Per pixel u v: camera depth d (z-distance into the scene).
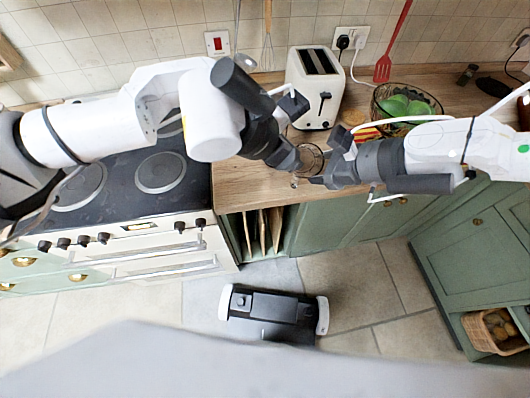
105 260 0.669
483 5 0.775
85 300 1.271
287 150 0.388
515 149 0.240
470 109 0.859
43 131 0.214
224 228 0.852
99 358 0.053
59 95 0.808
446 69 1.003
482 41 0.905
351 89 0.917
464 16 0.804
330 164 0.476
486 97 0.912
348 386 0.053
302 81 0.624
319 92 0.636
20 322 1.189
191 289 1.323
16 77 0.719
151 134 0.271
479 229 0.900
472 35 0.876
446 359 1.102
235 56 0.737
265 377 0.054
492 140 0.248
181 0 0.643
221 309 1.099
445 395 0.051
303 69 0.645
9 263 0.769
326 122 0.722
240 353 0.060
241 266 1.402
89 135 0.228
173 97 0.285
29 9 0.577
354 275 1.367
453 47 0.915
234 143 0.252
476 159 0.259
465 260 0.991
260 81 0.922
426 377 0.056
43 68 0.716
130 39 0.704
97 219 0.587
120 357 0.054
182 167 0.680
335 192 0.638
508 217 0.778
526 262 0.730
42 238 0.600
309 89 0.628
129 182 0.657
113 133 0.233
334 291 1.316
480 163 0.261
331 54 0.703
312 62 0.677
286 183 0.648
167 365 0.054
